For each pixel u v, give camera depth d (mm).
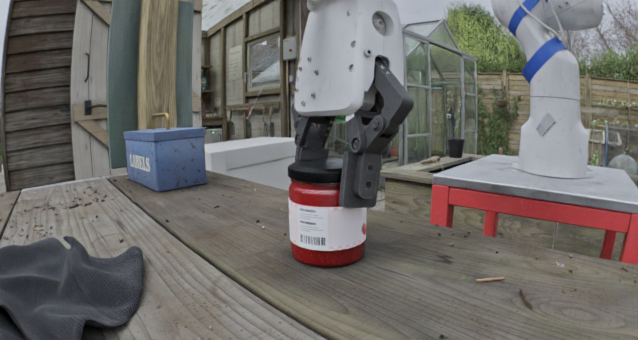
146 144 559
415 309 208
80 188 578
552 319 168
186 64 930
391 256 295
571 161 497
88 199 493
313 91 286
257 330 190
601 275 204
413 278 251
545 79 509
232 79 4010
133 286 214
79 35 1491
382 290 236
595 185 436
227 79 4109
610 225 353
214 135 4012
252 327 193
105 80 1686
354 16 242
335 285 247
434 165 1900
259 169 1772
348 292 236
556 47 484
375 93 267
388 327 190
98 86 1655
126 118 829
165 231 359
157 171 540
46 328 143
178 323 190
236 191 555
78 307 181
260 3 3390
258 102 3674
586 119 5091
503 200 479
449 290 228
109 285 201
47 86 1540
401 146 4040
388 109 231
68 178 1716
